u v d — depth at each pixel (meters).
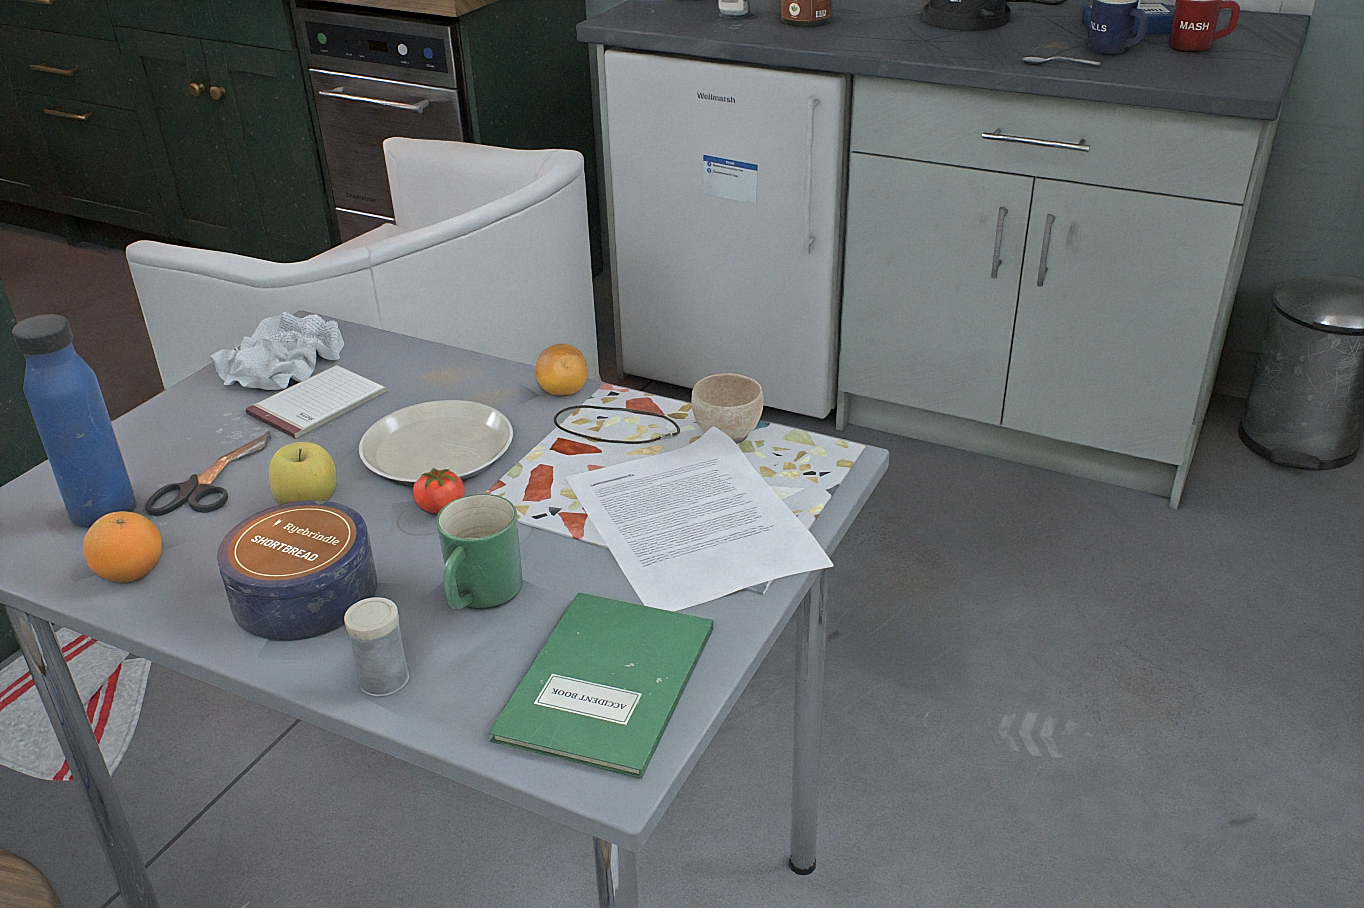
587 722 1.152
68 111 3.647
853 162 2.594
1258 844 1.945
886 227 2.634
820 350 2.844
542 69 3.227
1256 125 2.218
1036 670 2.274
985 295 2.610
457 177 2.809
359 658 1.181
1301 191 2.785
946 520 2.664
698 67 2.630
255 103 3.311
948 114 2.454
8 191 3.962
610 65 2.722
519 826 1.997
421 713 1.183
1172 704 2.198
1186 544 2.580
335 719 1.183
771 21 2.679
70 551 1.409
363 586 1.301
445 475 1.442
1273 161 2.780
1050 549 2.573
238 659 1.252
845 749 2.121
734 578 1.337
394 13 3.017
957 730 2.153
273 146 3.360
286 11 3.109
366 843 1.977
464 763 1.129
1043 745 2.121
